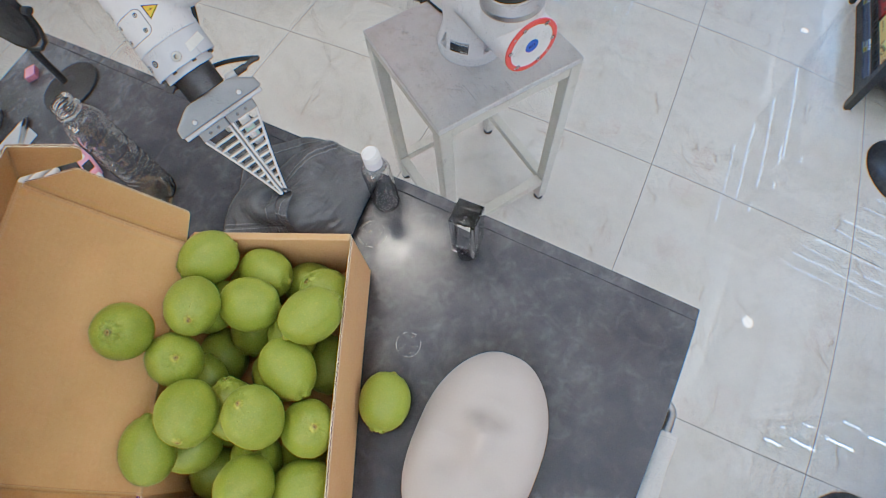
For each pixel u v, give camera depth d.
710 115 1.745
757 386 1.366
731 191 1.619
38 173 0.722
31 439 0.374
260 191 0.626
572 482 0.544
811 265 1.503
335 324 0.497
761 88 1.791
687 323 0.610
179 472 0.462
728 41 1.890
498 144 1.721
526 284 0.639
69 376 0.415
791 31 1.913
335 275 0.551
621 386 0.584
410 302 0.635
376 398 0.534
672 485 1.275
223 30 2.013
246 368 0.582
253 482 0.423
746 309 1.458
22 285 0.399
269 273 0.540
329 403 0.583
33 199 0.421
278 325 0.485
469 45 0.974
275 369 0.469
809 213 1.577
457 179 1.673
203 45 0.509
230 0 2.090
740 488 1.258
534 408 0.529
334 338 0.573
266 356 0.476
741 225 1.569
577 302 0.627
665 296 0.625
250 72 1.905
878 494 1.212
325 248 0.572
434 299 0.636
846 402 1.327
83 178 0.442
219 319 0.526
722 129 1.719
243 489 0.414
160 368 0.440
